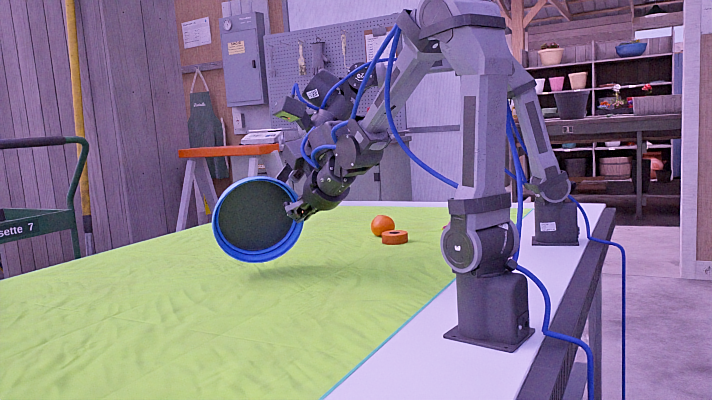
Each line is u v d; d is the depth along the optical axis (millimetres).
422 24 669
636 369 2093
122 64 2081
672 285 3014
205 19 4434
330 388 594
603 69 6827
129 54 2109
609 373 2077
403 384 594
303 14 3949
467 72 642
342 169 890
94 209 2205
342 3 3791
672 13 11235
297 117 1086
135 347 748
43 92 2241
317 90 1125
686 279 3098
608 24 6816
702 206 3022
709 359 2133
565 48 6993
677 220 4628
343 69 3763
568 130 4889
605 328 2497
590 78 6912
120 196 2120
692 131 2983
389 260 1117
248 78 4181
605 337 2400
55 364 709
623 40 6753
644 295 2888
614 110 5375
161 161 2251
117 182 2115
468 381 590
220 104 4501
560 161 7234
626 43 6431
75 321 873
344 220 1609
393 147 3413
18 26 2250
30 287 1099
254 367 659
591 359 663
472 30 626
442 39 646
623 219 4816
